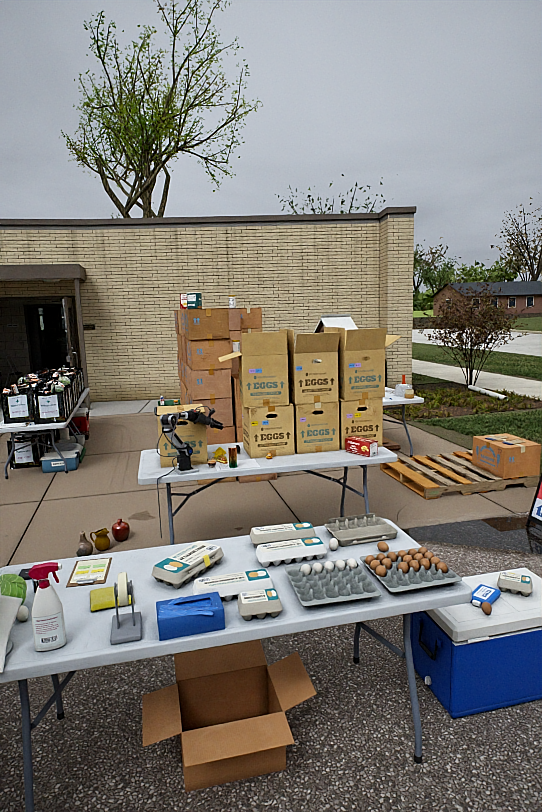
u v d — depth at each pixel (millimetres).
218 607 1823
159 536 4395
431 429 7798
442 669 2414
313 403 3942
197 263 10856
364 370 3994
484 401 9504
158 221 10637
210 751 1926
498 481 5182
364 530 2539
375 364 4010
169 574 2094
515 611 2403
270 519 4676
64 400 6145
